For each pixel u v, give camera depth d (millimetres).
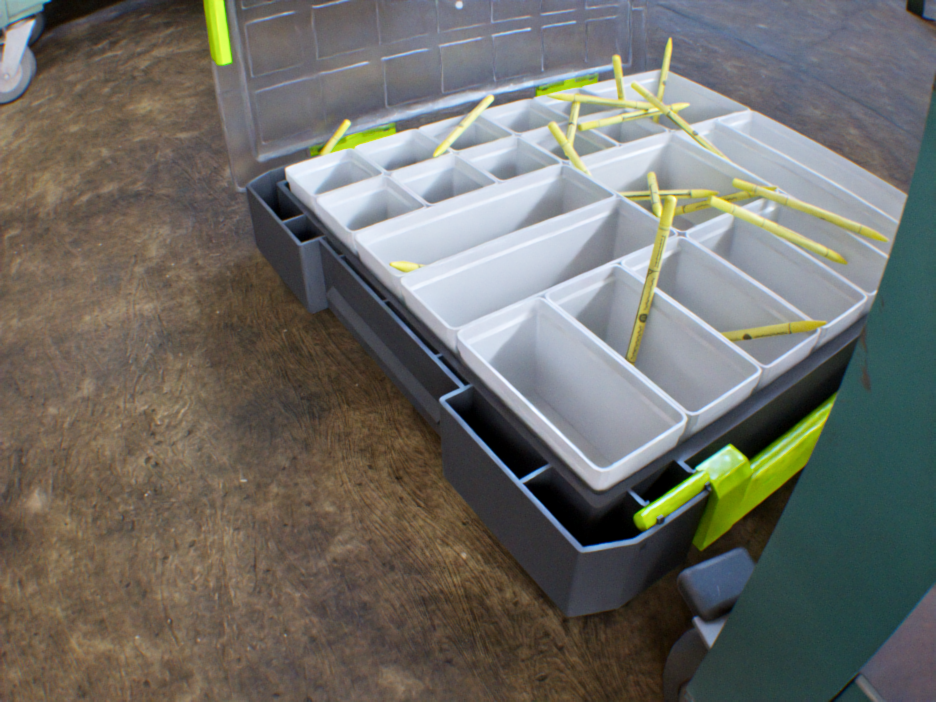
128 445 405
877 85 877
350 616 331
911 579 106
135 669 300
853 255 443
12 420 416
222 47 436
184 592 335
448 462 362
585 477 308
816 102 797
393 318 388
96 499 375
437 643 321
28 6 780
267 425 420
